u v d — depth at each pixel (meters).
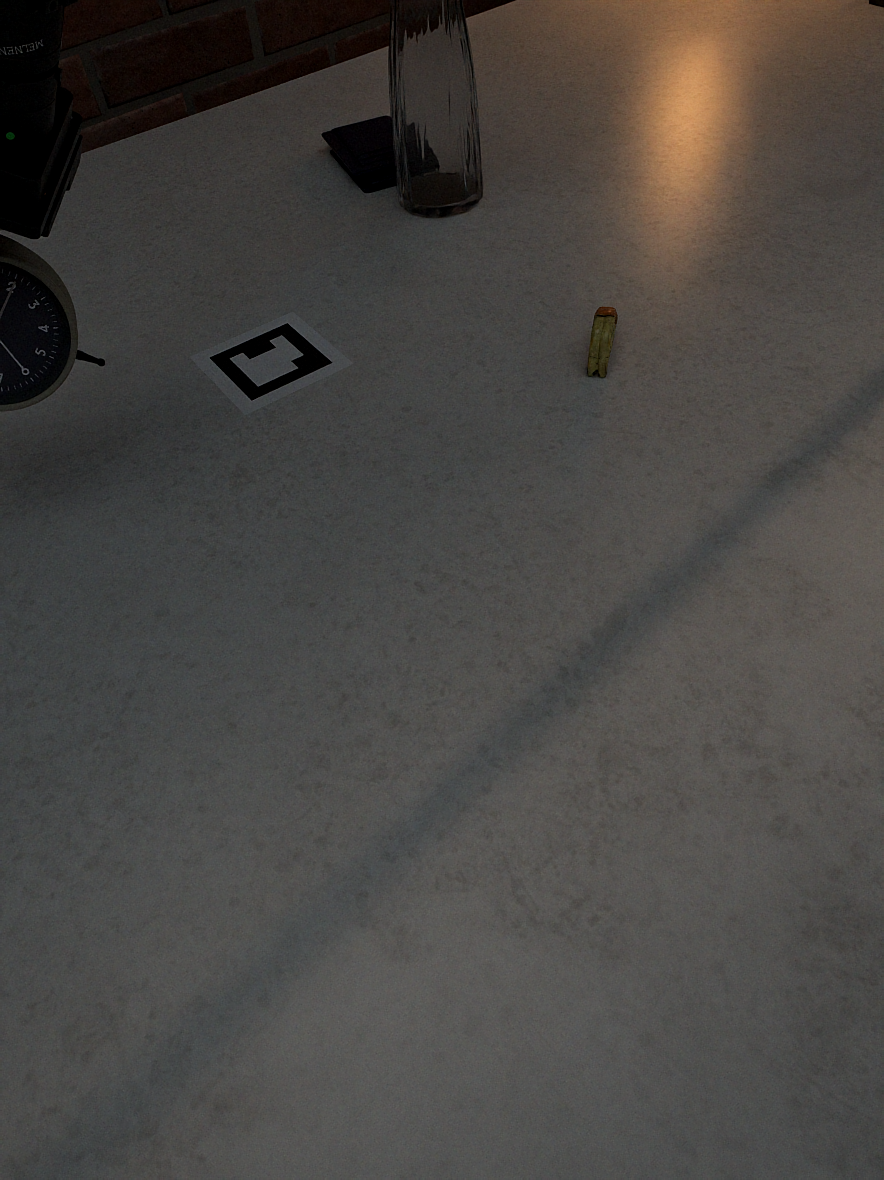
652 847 0.431
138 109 1.159
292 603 0.545
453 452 0.624
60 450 0.654
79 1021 0.398
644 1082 0.367
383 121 0.930
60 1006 0.403
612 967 0.397
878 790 0.442
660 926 0.407
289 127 0.984
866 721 0.466
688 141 0.897
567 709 0.483
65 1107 0.377
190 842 0.449
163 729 0.493
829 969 0.390
